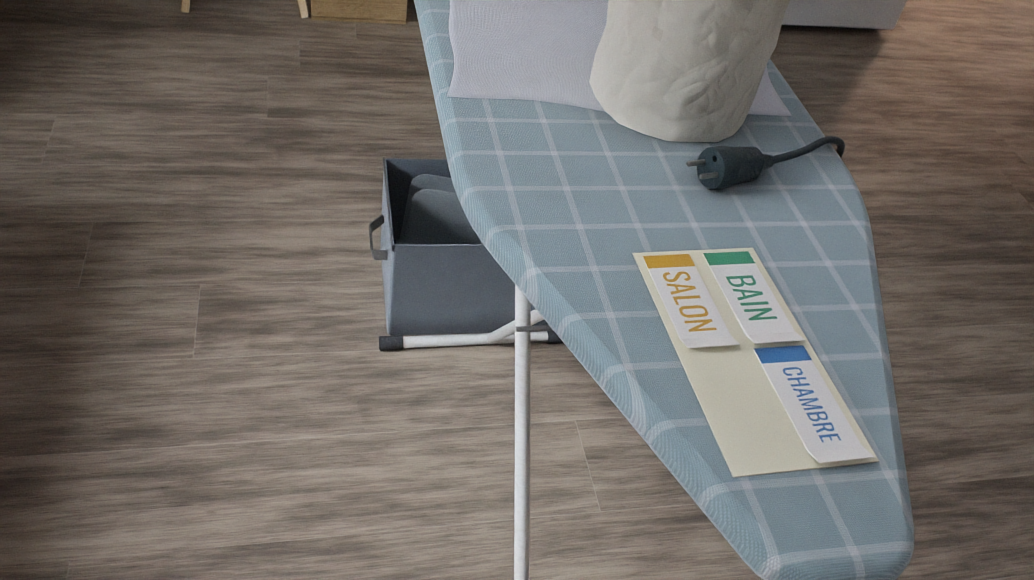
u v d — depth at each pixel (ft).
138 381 5.212
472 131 2.605
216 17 8.223
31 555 4.384
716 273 2.292
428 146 7.270
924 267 7.040
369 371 5.498
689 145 2.713
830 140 2.759
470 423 5.321
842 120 8.495
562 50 3.018
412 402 5.373
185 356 5.388
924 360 6.276
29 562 4.357
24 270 5.699
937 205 7.689
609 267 2.258
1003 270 7.160
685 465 1.874
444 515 4.856
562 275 2.212
